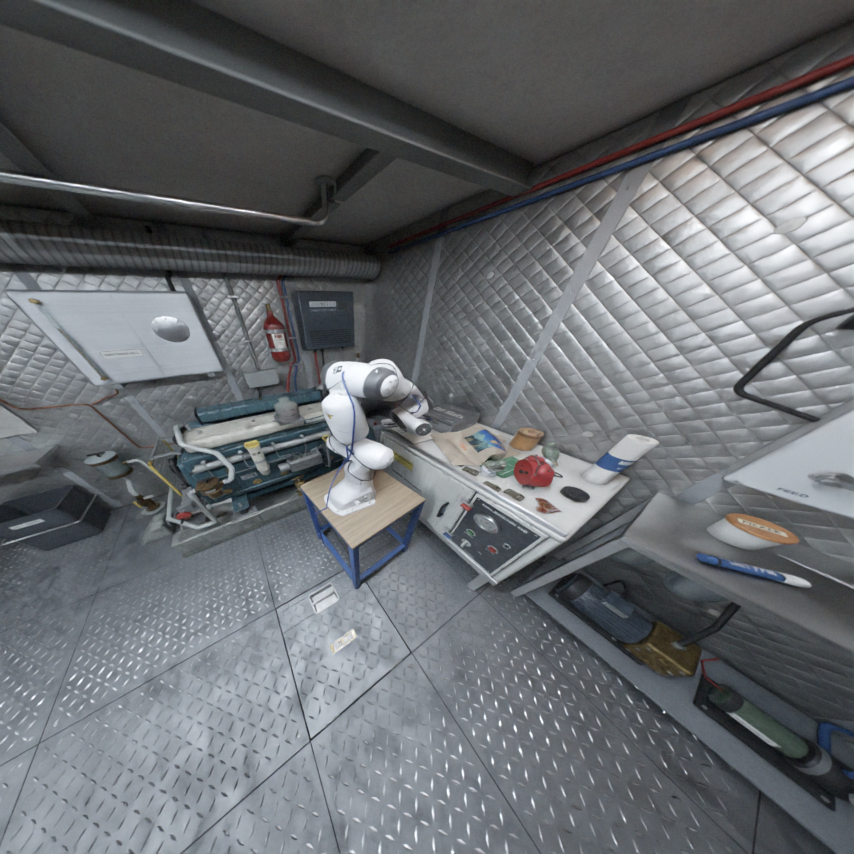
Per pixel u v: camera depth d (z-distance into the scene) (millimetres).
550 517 643
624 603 816
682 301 574
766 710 679
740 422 574
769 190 447
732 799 604
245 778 657
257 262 1068
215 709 776
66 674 867
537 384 918
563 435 913
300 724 740
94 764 686
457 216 917
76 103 440
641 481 773
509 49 378
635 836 566
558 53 387
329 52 372
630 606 807
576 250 688
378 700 781
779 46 389
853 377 451
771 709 681
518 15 335
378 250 1327
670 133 495
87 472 1409
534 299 818
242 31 336
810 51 382
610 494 715
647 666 771
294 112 406
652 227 568
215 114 475
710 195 495
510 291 869
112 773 671
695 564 535
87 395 1189
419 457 982
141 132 512
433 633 940
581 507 671
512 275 844
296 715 758
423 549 1276
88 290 981
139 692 818
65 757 699
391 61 389
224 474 1222
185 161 610
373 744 701
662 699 705
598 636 846
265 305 1278
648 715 732
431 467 929
